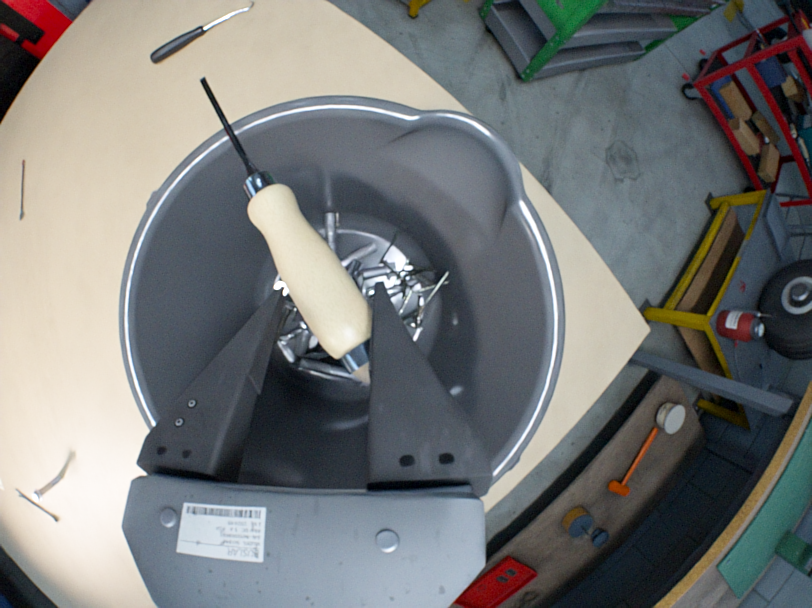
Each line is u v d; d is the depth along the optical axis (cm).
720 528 54.6
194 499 8.5
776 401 61.1
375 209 42.3
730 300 96.4
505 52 118.2
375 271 45.6
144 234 21.8
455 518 8.3
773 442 55.7
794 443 47.1
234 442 11.8
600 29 81.4
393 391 12.5
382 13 111.5
